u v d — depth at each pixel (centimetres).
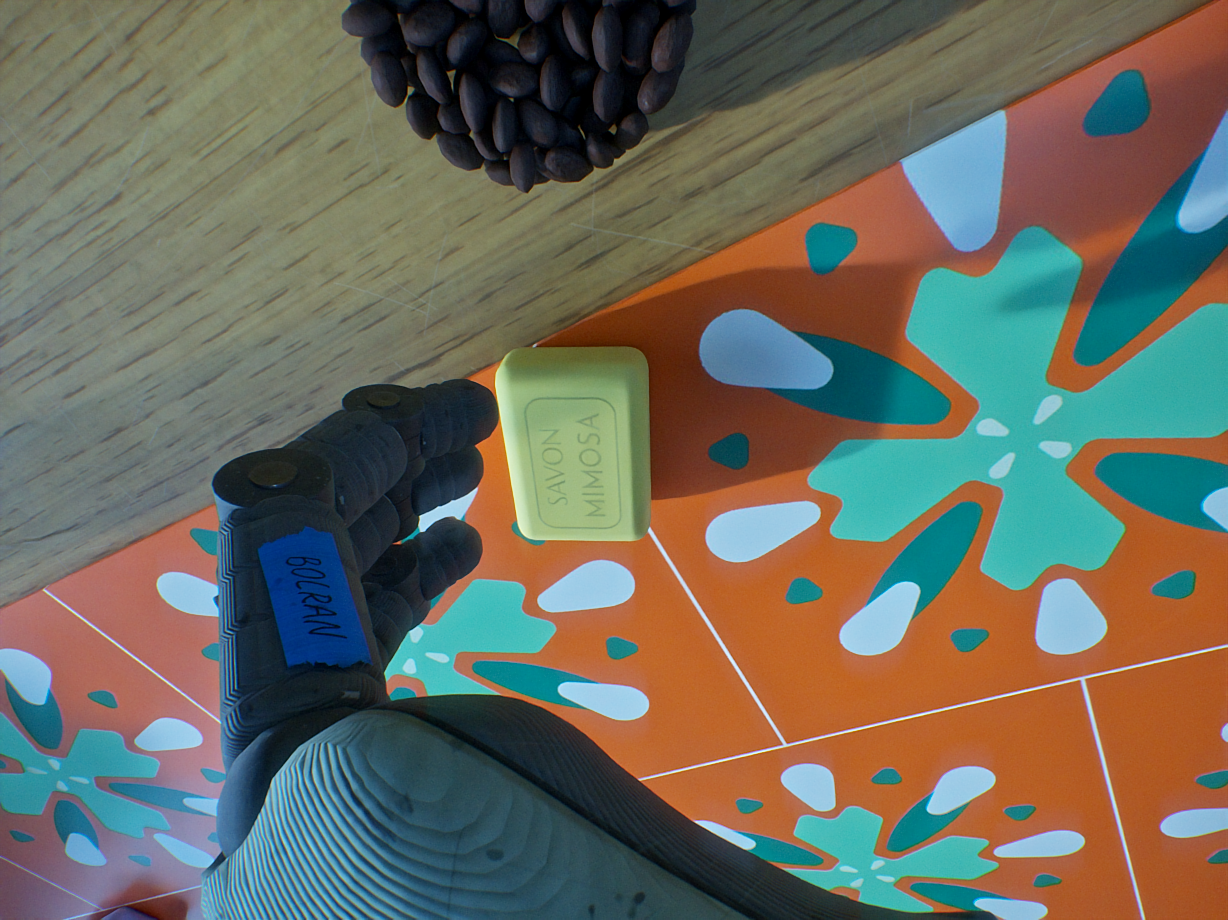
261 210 15.6
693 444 18.0
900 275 15.1
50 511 21.5
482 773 5.2
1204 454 17.1
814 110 13.6
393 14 12.5
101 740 28.4
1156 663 21.3
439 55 12.4
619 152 13.4
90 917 38.9
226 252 16.2
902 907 31.5
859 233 14.7
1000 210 14.2
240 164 15.1
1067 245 14.5
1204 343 15.5
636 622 22.1
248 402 18.6
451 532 14.5
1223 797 24.9
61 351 18.1
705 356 16.6
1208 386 16.1
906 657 22.1
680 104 13.7
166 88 14.3
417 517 13.7
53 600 23.6
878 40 12.9
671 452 18.2
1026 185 13.9
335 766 5.3
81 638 24.6
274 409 18.7
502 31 11.9
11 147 15.2
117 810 31.7
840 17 12.7
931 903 31.1
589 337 16.5
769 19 12.8
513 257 15.8
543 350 16.0
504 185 13.5
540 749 5.6
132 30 13.8
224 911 5.3
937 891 30.4
